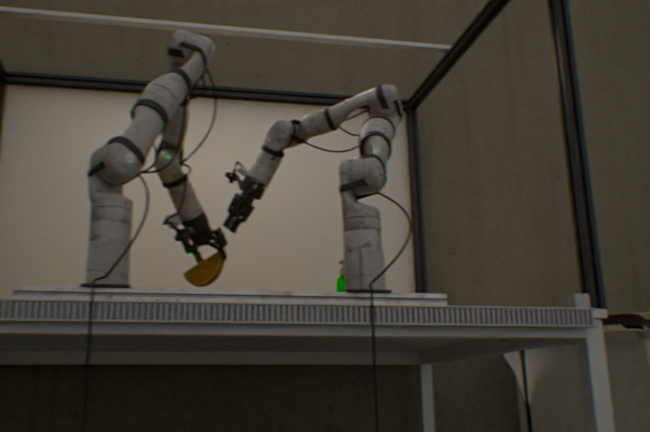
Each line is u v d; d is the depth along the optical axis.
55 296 1.482
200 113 2.910
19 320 1.416
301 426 2.731
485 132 3.248
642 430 2.524
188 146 2.863
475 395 2.913
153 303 1.474
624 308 3.166
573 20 3.523
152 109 1.669
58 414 2.559
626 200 3.316
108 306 1.458
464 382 2.917
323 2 3.242
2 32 2.882
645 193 3.349
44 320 1.424
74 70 2.905
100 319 1.447
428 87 2.853
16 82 2.785
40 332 1.456
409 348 2.571
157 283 2.699
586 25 3.533
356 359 2.708
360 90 3.165
